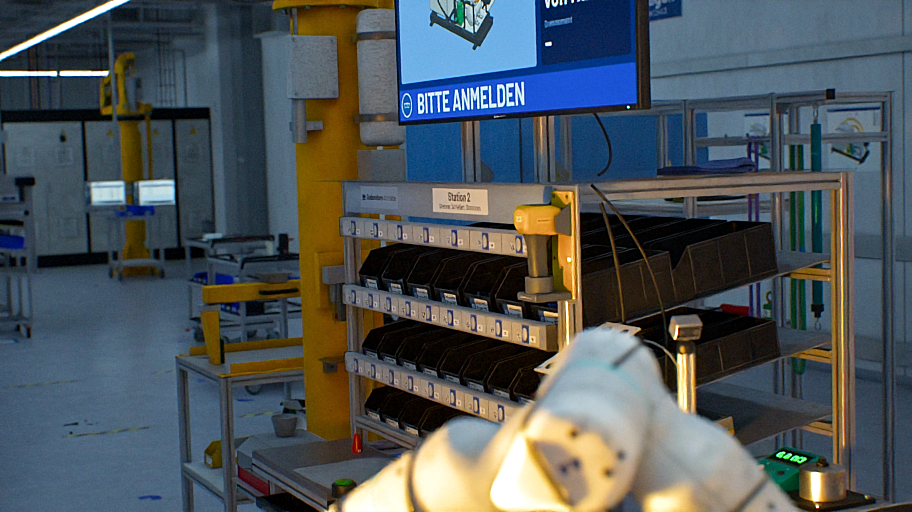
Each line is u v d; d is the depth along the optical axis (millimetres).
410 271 3810
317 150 4530
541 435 1122
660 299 2986
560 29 3161
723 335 3373
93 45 23625
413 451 1224
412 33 3873
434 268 3809
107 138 21288
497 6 3422
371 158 4421
